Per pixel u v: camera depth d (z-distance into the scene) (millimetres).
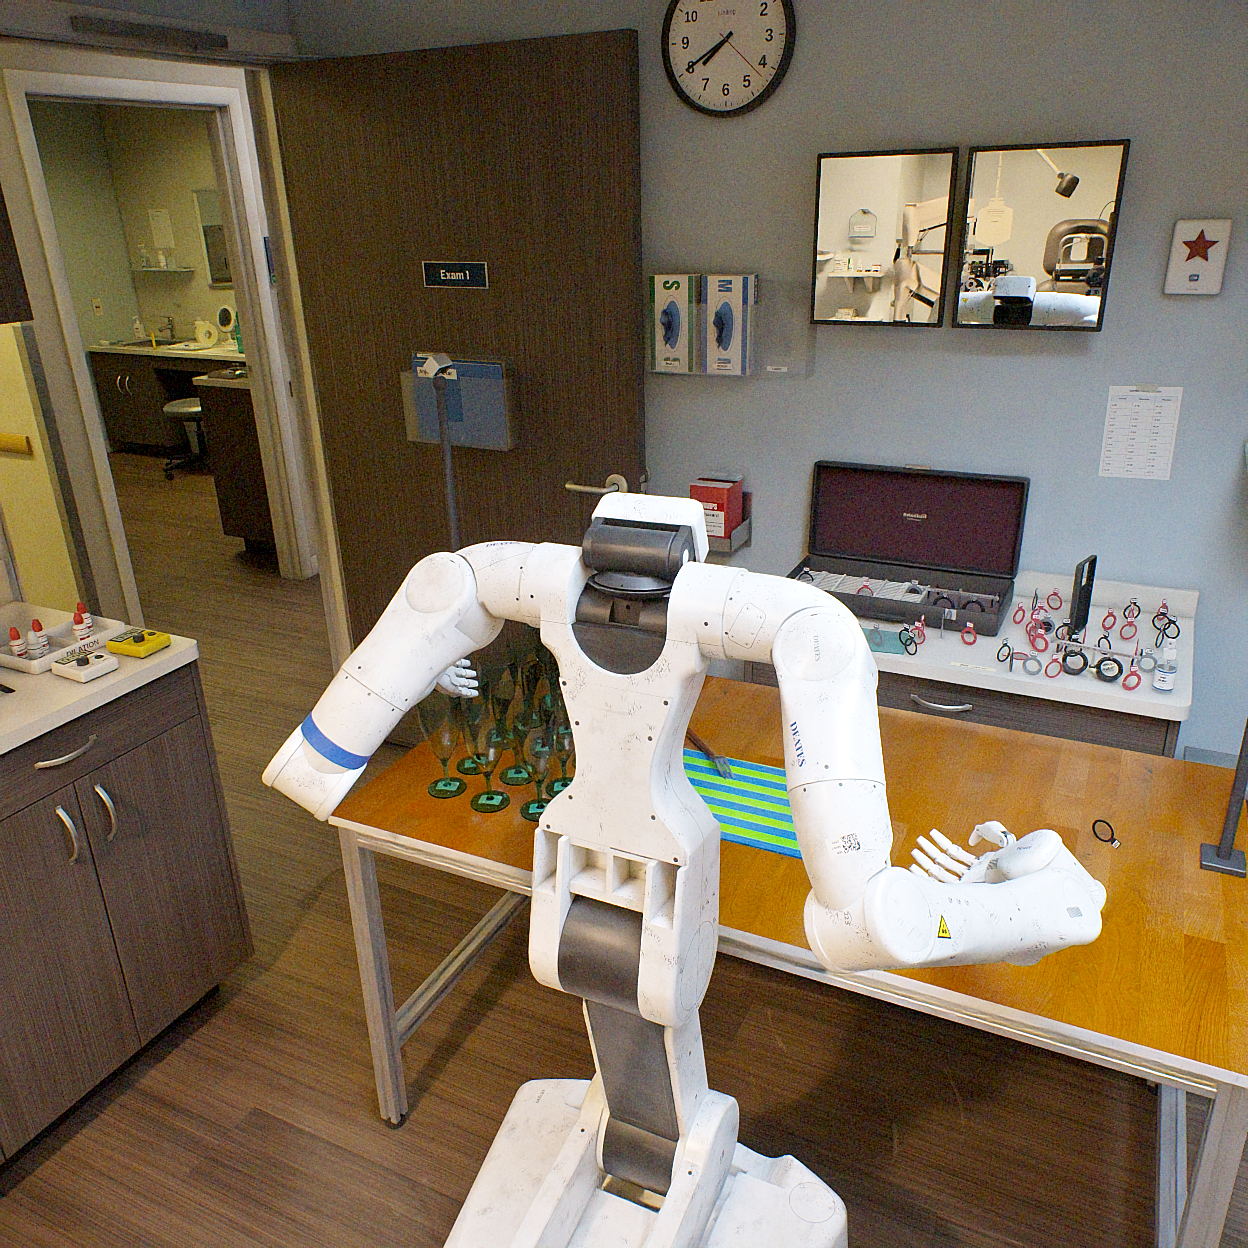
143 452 7722
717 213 2563
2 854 1877
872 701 1044
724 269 2604
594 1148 1536
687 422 2794
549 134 2544
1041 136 2206
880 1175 2012
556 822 1281
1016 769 1935
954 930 1007
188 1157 2096
